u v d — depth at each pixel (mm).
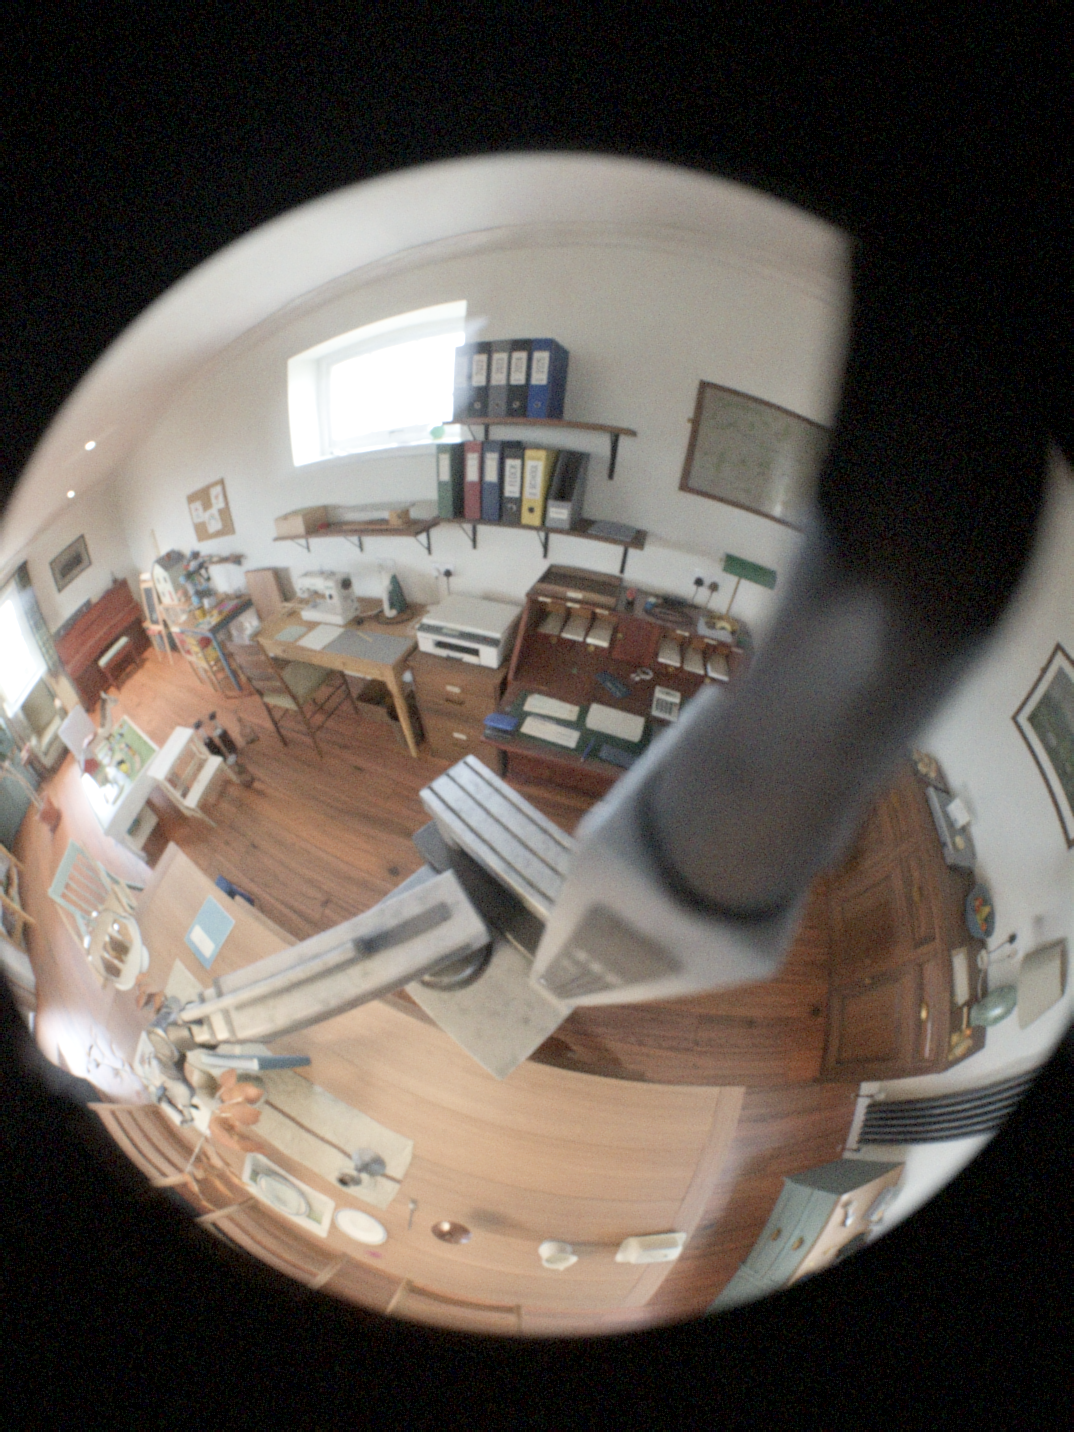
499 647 1553
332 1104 478
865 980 1014
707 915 90
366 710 2272
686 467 1114
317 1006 296
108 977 385
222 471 1411
